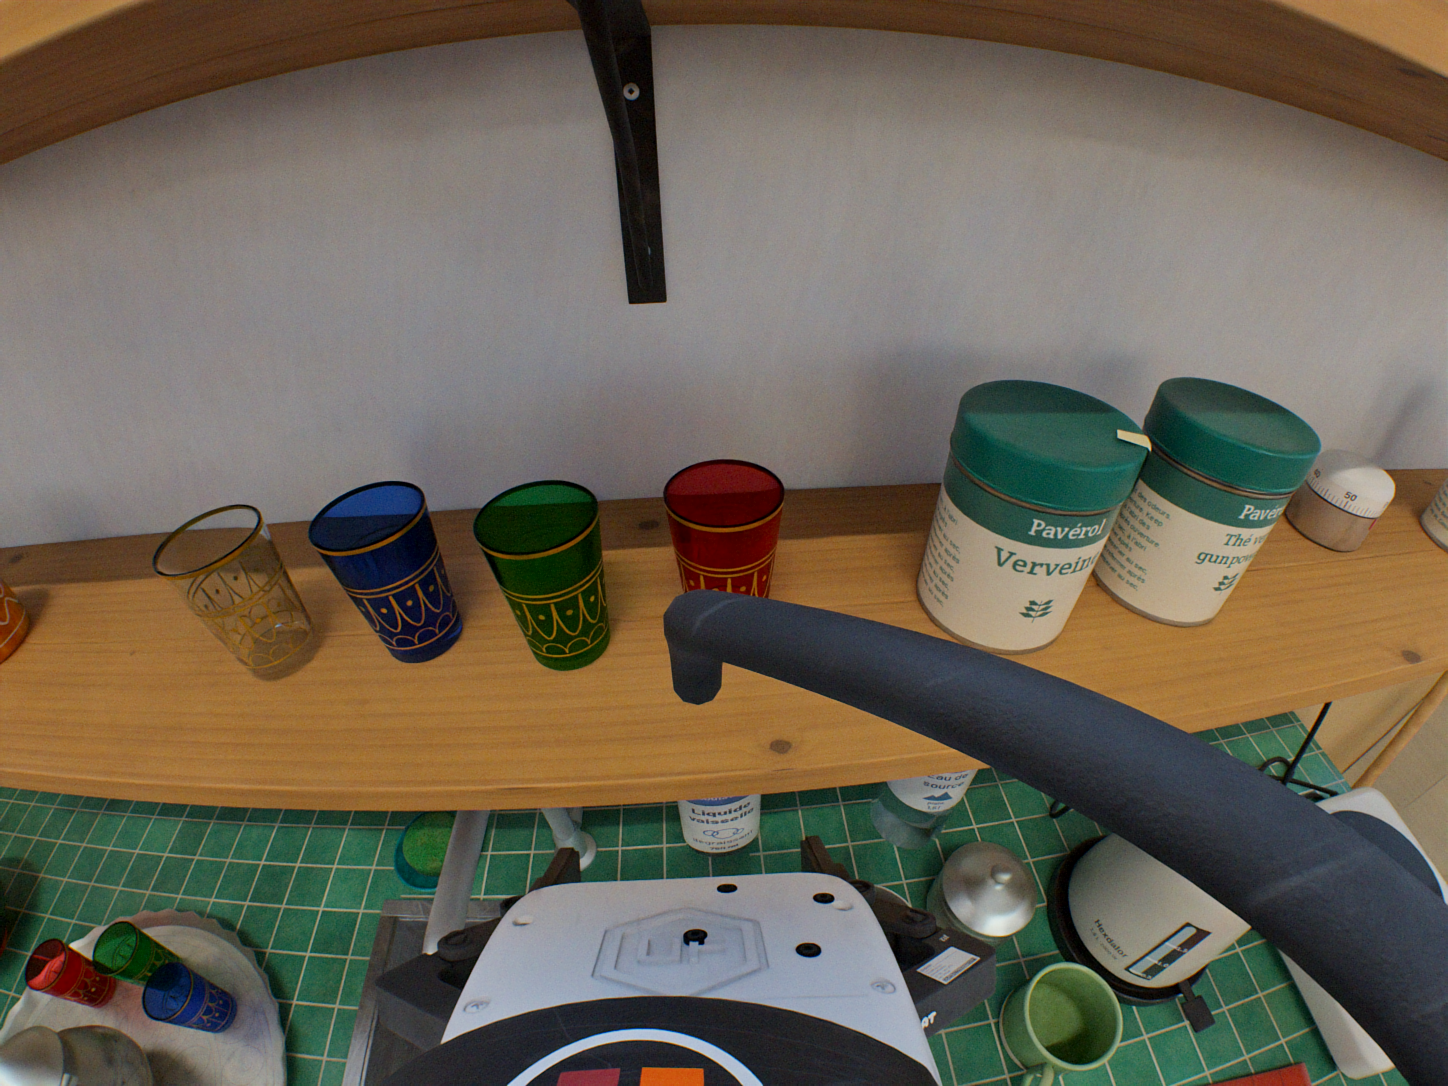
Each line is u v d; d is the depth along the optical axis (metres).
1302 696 0.278
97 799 0.609
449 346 0.334
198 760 0.244
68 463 0.341
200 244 0.273
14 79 0.092
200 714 0.265
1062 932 0.522
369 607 0.264
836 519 0.396
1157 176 0.300
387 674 0.291
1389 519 0.401
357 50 0.210
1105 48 0.221
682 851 0.623
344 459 0.373
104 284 0.273
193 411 0.335
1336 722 0.845
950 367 0.374
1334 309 0.359
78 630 0.306
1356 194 0.303
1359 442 0.444
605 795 0.255
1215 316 0.361
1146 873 0.438
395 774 0.247
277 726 0.263
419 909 0.558
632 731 0.269
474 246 0.300
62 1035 0.327
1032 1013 0.479
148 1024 0.422
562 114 0.264
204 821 0.609
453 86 0.249
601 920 0.136
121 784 0.232
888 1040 0.091
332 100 0.242
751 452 0.403
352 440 0.365
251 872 0.569
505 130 0.265
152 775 0.234
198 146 0.241
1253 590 0.337
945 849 0.619
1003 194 0.306
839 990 0.106
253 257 0.284
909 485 0.428
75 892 0.511
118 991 0.438
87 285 0.271
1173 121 0.280
